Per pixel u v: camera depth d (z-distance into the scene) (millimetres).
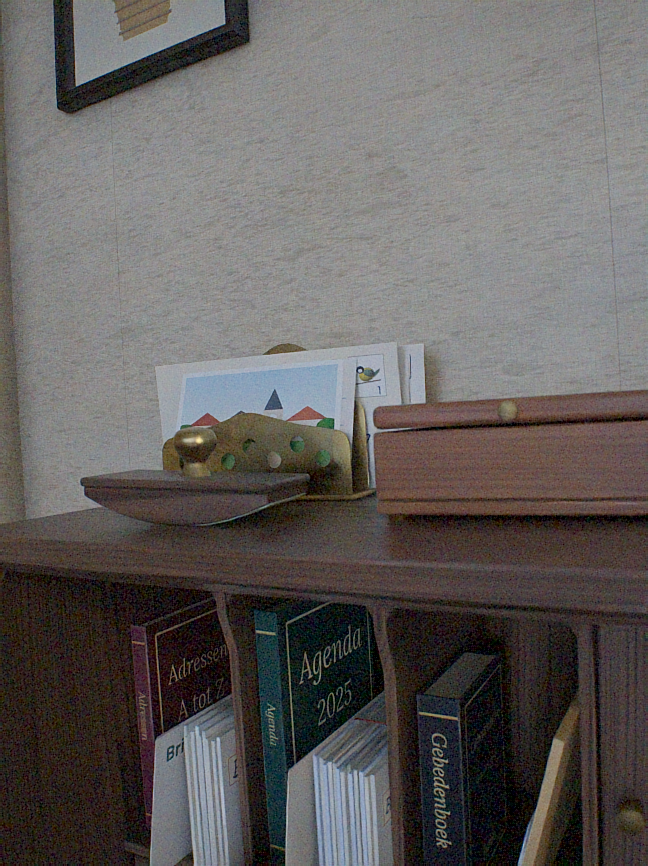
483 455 368
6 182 897
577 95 552
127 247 797
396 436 388
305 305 685
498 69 582
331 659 536
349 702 557
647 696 341
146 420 794
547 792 328
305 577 313
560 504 352
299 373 552
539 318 576
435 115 611
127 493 435
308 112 673
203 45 706
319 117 667
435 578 282
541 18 562
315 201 674
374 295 648
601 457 342
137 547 360
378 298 646
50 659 479
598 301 553
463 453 372
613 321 548
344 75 652
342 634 552
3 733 444
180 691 562
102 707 517
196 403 585
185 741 478
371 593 299
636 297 539
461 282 607
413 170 624
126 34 774
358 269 655
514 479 361
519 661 566
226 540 361
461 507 374
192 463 445
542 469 355
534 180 572
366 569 296
